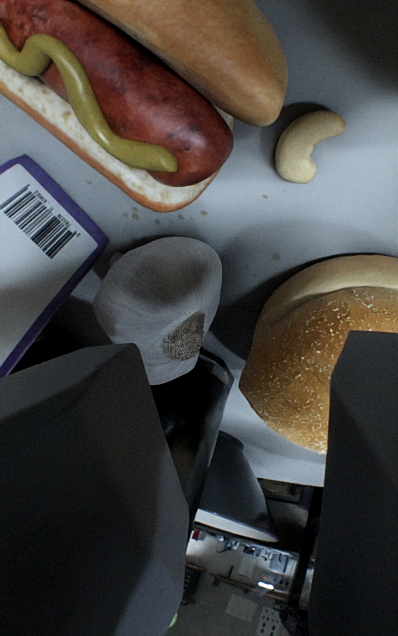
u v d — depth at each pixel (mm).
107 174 77
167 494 70
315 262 127
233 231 130
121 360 57
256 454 336
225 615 2417
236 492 240
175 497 76
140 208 137
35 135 123
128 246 158
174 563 66
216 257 128
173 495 75
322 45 69
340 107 81
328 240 117
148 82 56
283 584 2416
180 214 133
